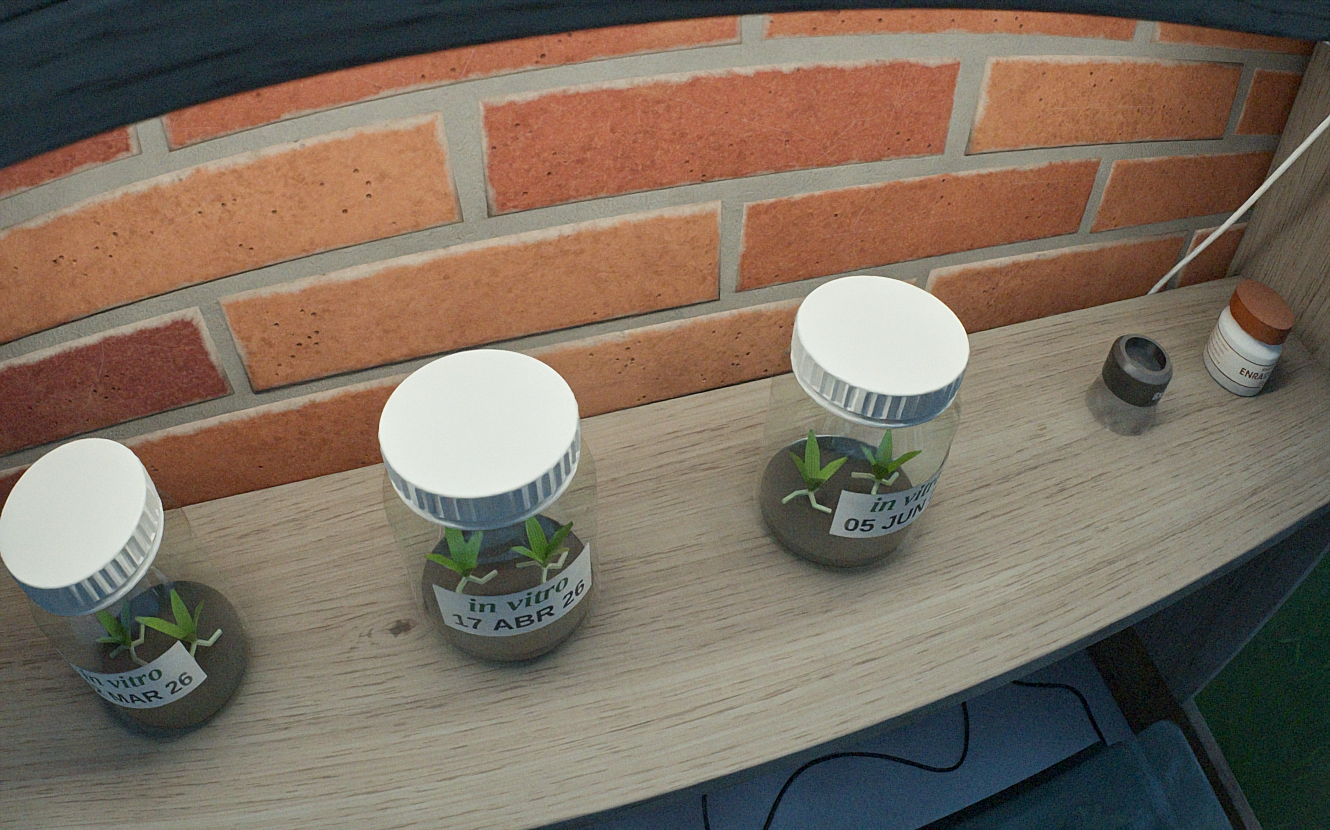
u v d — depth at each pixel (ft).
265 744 1.120
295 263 1.238
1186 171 1.686
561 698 1.196
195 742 1.110
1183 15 0.446
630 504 1.428
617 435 1.527
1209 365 1.658
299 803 1.065
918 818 2.541
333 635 1.249
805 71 1.264
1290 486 1.450
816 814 2.567
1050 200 1.624
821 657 1.244
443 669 1.221
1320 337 1.693
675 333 1.569
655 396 1.669
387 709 1.173
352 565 1.335
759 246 1.491
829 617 1.289
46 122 0.304
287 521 1.387
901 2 0.399
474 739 1.149
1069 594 1.307
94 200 1.037
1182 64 1.449
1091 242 1.762
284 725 1.144
